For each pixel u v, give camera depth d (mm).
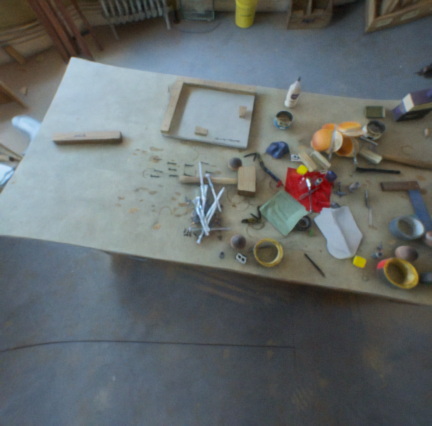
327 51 2667
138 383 1569
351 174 1149
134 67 2548
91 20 2681
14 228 1030
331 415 1544
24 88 2379
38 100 2358
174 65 2569
